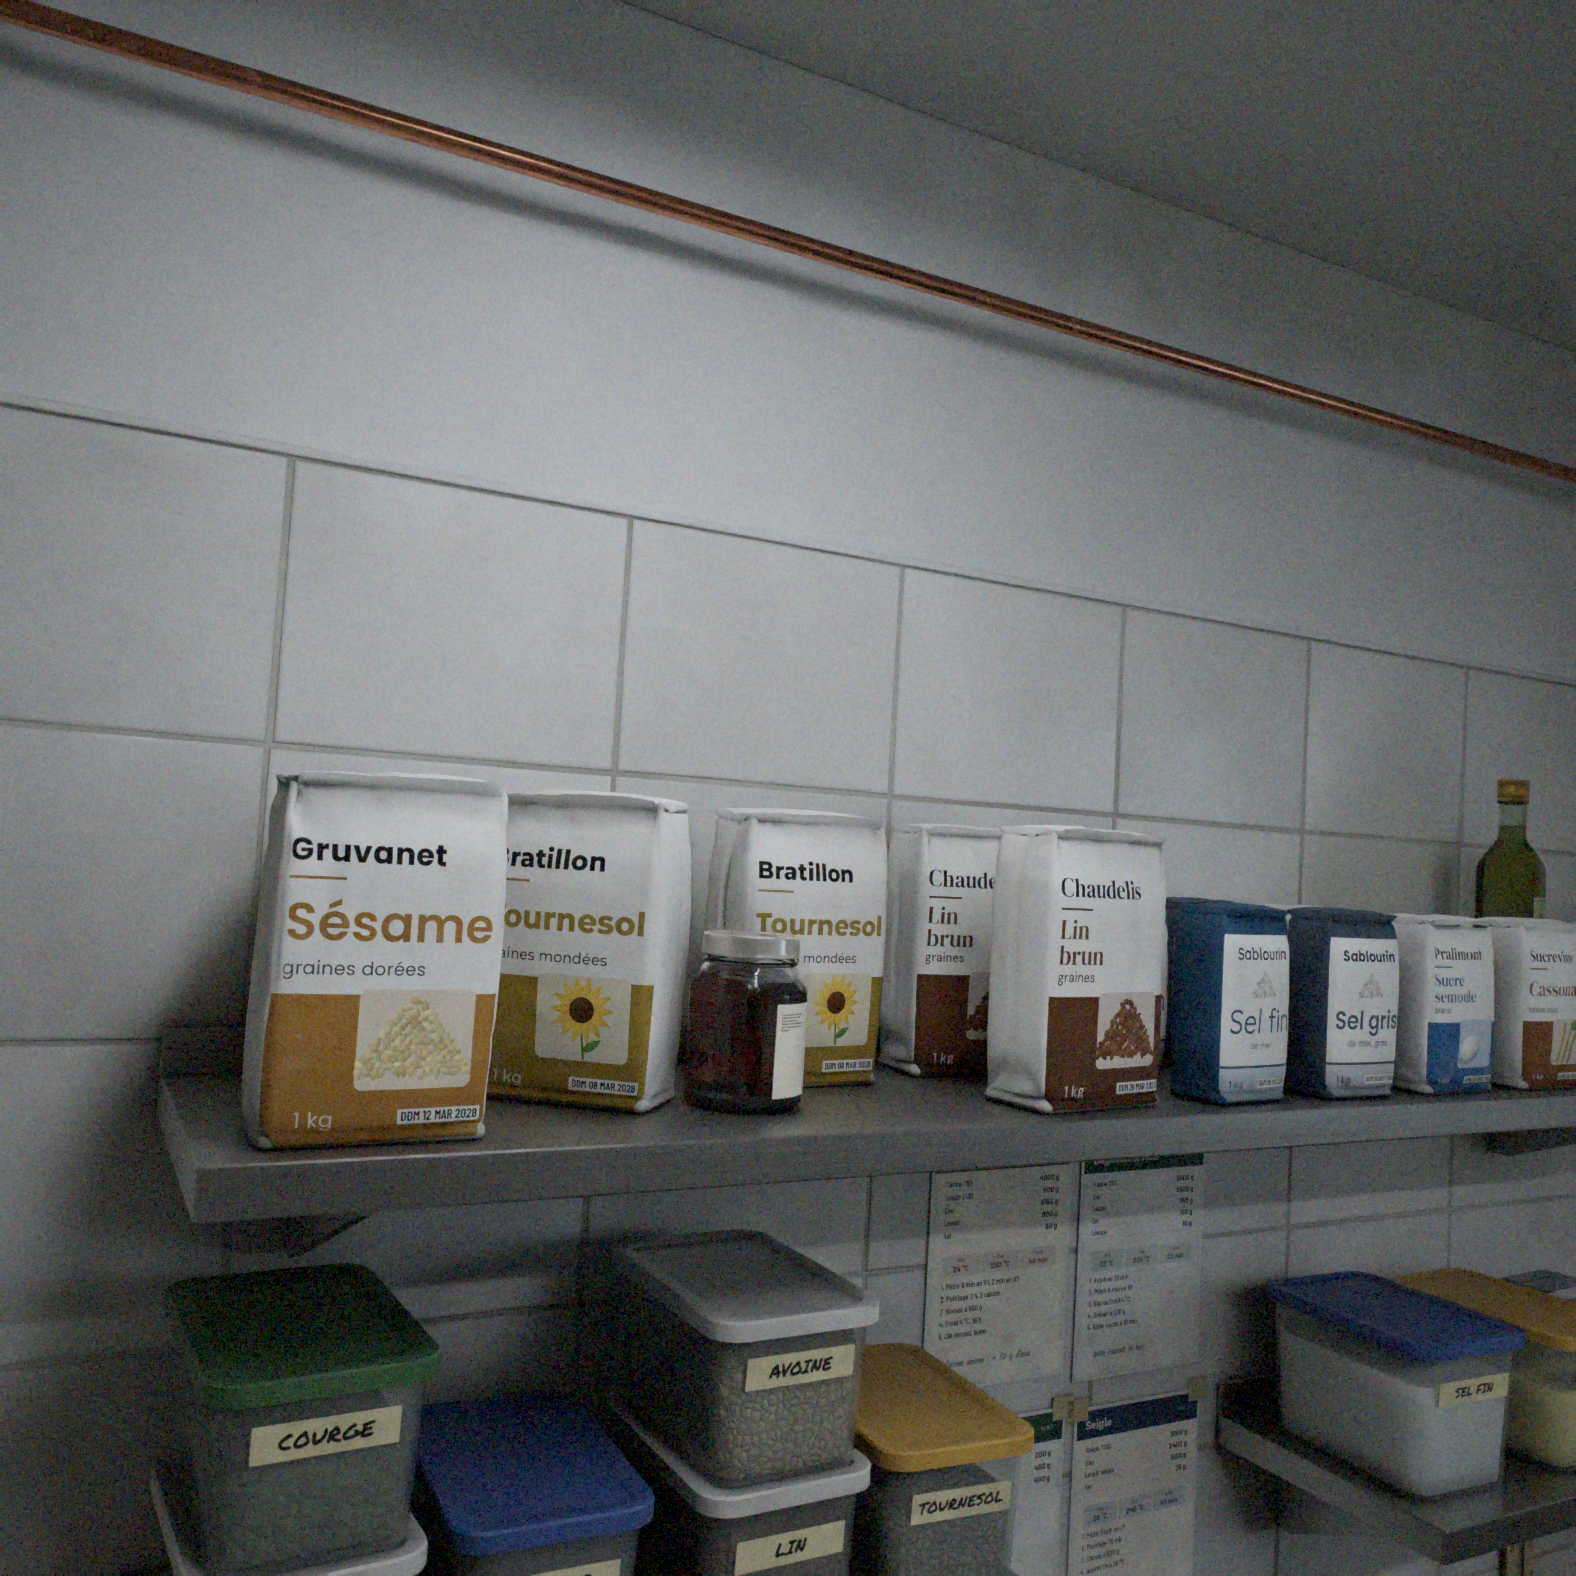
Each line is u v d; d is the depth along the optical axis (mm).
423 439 989
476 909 746
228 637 921
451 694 991
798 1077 885
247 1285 861
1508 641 1575
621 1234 1044
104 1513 875
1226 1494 1334
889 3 1055
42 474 871
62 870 871
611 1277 1040
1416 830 1487
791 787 1124
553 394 1038
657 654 1069
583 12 1053
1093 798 1274
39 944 864
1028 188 1256
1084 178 1285
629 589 1059
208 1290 848
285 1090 698
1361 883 1444
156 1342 891
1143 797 1303
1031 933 941
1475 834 1534
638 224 1074
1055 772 1253
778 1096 869
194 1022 906
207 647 915
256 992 710
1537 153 1213
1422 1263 1477
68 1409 867
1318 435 1435
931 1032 1059
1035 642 1245
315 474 950
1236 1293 1346
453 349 1002
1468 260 1423
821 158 1154
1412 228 1362
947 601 1200
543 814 876
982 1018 1076
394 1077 724
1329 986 1063
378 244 978
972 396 1223
